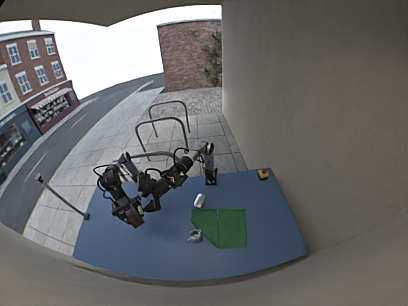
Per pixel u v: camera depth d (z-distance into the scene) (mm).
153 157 2394
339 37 265
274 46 788
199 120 3383
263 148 1423
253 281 422
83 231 635
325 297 86
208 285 508
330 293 88
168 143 2695
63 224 1237
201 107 4072
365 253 127
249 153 1911
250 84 1471
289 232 649
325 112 525
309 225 696
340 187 467
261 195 870
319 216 611
